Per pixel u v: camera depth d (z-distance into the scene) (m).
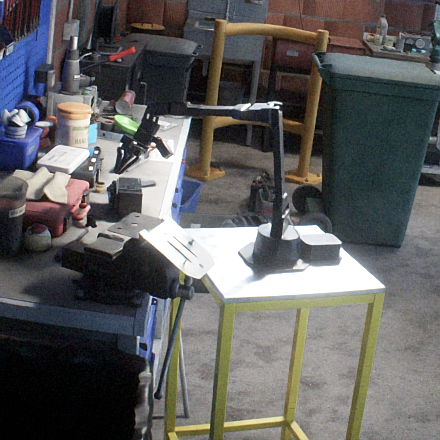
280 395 3.282
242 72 7.191
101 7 4.536
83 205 2.458
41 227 2.146
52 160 2.633
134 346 1.948
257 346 3.652
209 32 6.510
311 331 3.878
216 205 5.331
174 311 2.579
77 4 4.563
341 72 4.715
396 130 4.862
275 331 3.820
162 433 2.867
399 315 4.188
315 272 2.403
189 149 6.427
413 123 4.864
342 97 4.767
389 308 4.253
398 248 5.096
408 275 4.710
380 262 4.838
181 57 5.253
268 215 4.982
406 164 4.926
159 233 1.944
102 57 4.444
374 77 4.742
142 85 5.298
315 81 5.940
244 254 2.424
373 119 4.826
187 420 2.984
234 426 2.790
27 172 2.526
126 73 4.333
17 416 1.705
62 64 4.347
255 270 2.349
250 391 3.273
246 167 6.215
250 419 3.072
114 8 4.501
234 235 2.578
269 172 6.185
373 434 3.103
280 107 2.399
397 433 3.132
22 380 1.695
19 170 2.531
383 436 3.098
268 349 3.642
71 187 2.490
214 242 2.497
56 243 2.215
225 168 6.111
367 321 2.396
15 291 1.893
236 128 7.250
